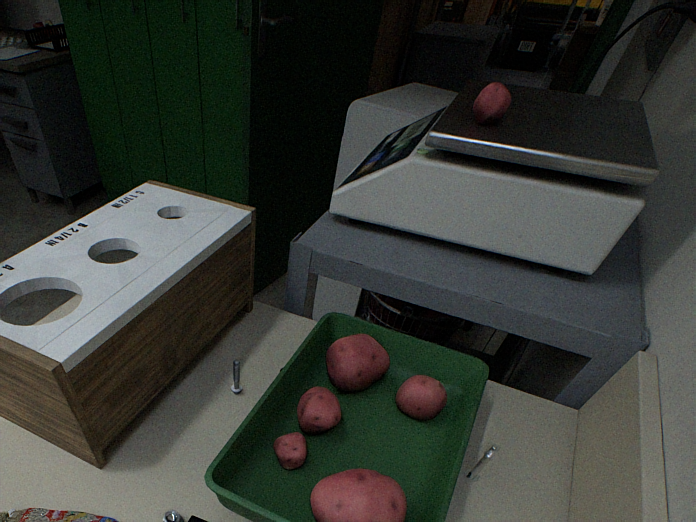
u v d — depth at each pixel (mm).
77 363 335
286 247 2229
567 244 482
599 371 478
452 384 499
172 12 1845
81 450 413
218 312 512
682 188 535
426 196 512
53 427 405
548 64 5803
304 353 481
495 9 8530
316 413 423
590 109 523
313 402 425
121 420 423
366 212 558
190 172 2351
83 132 2592
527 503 414
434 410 447
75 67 2244
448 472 382
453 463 381
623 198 434
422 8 2617
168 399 491
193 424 468
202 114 2094
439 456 435
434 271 521
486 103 453
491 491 422
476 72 2656
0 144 3404
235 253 489
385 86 2608
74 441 404
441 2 2801
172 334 441
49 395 351
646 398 376
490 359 1095
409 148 531
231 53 1846
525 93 563
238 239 482
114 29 2013
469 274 518
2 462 431
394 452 446
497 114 458
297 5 1455
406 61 2612
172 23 1875
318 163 2059
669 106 741
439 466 422
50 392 345
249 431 413
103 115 2365
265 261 2138
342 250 548
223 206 488
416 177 503
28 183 2714
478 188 483
